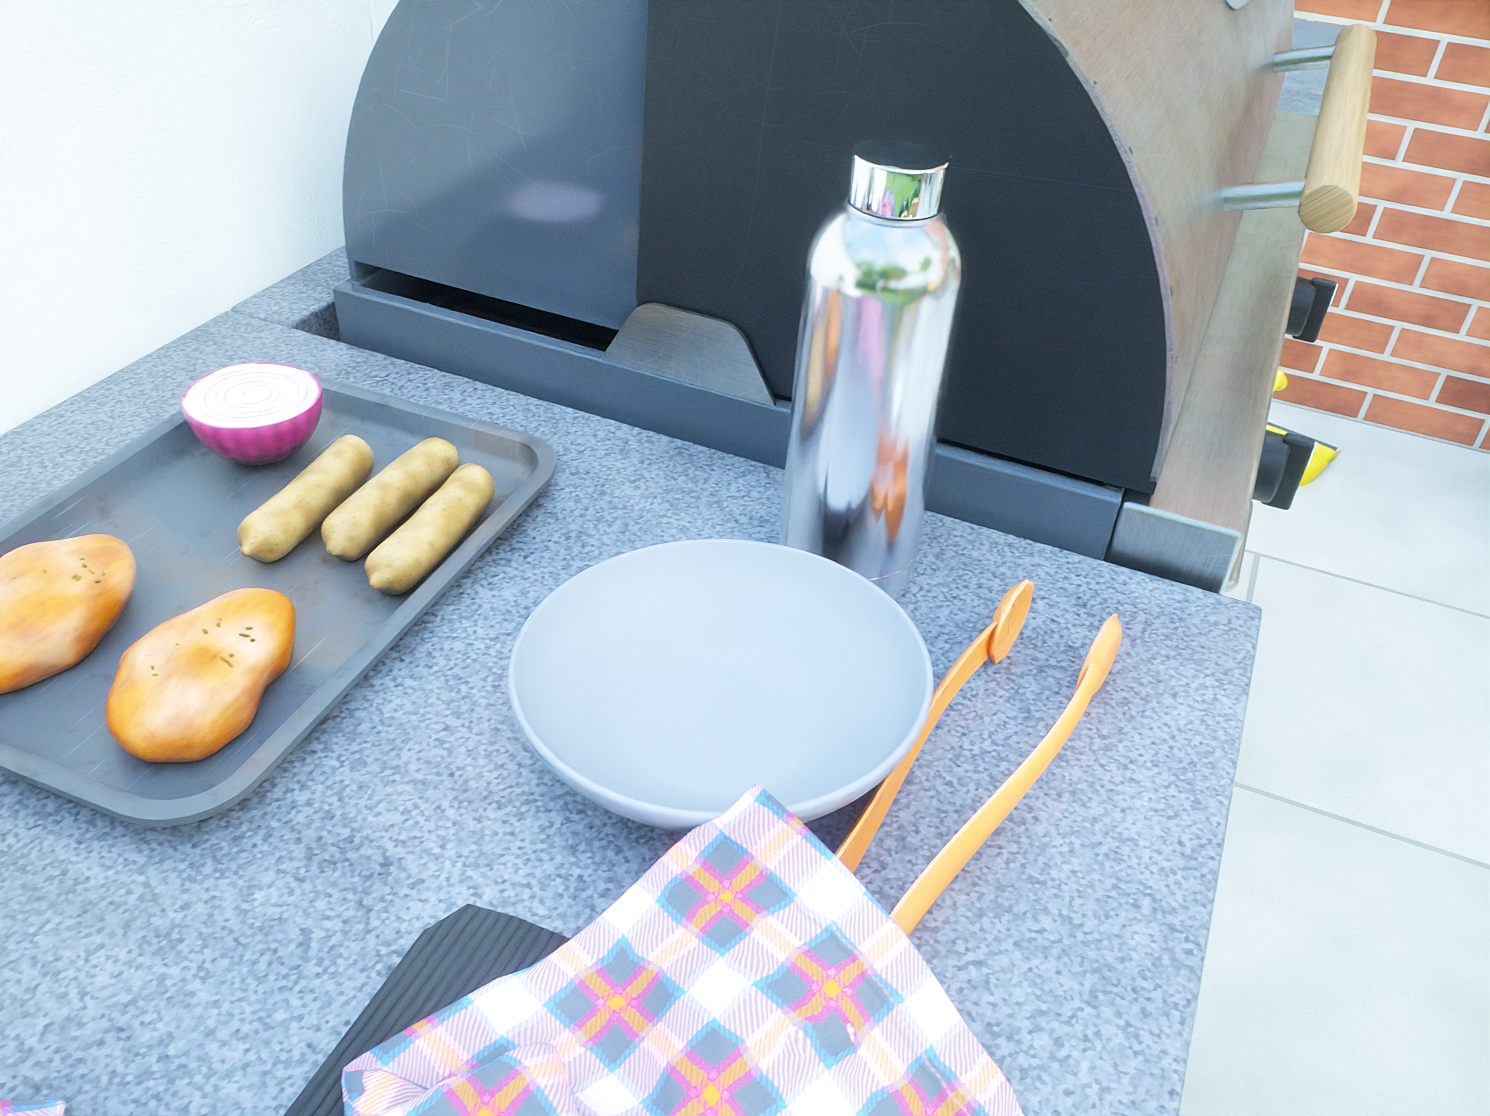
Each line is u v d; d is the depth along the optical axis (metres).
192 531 0.625
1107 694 0.573
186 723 0.490
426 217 0.740
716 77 0.609
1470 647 2.053
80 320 0.718
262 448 0.641
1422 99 2.263
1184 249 0.612
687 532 0.652
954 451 0.670
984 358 0.634
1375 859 1.683
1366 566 2.216
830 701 0.535
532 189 0.700
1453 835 1.725
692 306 0.688
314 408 0.651
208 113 0.760
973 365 0.639
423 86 0.691
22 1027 0.413
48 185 0.673
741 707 0.536
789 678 0.551
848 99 0.589
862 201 0.501
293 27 0.803
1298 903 1.617
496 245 0.731
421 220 0.743
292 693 0.539
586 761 0.489
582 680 0.529
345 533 0.594
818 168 0.614
